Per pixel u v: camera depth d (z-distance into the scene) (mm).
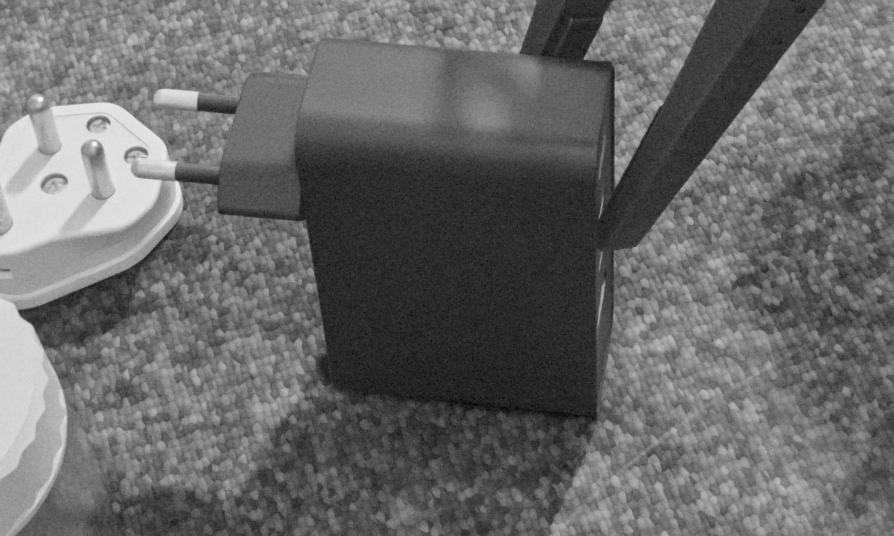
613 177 463
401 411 489
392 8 564
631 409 486
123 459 485
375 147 426
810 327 497
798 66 545
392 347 472
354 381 484
